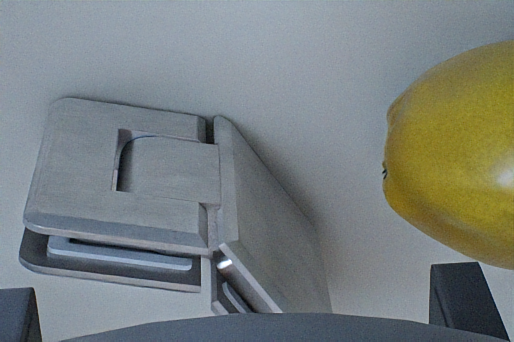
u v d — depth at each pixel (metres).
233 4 0.421
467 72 0.390
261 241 0.384
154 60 0.429
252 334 0.074
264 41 0.427
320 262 0.436
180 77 0.432
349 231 0.464
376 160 0.451
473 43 0.431
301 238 0.431
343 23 0.426
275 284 0.370
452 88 0.388
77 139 0.401
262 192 0.419
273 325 0.076
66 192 0.369
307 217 0.460
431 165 0.381
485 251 0.395
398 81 0.437
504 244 0.383
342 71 0.434
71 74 0.430
